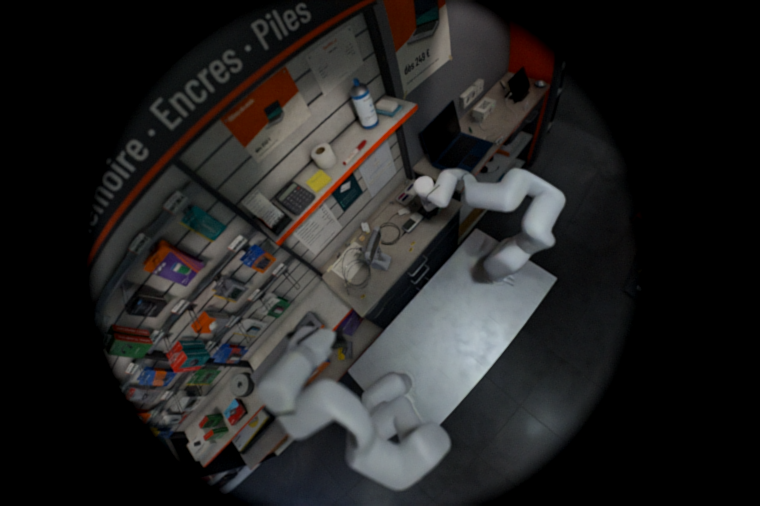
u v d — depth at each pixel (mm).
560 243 1871
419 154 1488
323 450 1753
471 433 1534
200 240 804
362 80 888
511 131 1395
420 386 1079
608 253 1710
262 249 968
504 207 684
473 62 1324
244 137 720
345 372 1572
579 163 2094
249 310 1170
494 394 1596
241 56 533
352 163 883
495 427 1505
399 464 461
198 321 859
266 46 557
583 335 1557
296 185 898
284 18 537
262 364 1240
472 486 1379
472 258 1255
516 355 1655
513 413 1507
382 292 1212
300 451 1793
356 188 1218
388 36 871
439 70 1177
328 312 1363
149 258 670
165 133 517
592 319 1576
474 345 1084
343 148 934
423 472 453
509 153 1843
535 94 1464
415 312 1227
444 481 1446
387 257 1241
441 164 1417
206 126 576
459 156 1404
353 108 938
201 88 516
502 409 1540
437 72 1176
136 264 681
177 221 714
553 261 1834
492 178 1840
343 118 934
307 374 496
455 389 1032
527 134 1915
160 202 648
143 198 607
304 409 416
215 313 945
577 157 2125
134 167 504
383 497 1499
